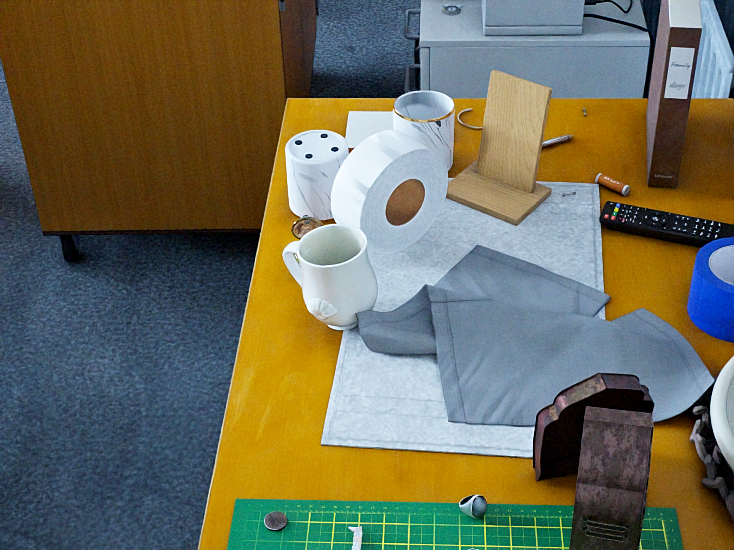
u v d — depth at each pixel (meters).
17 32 2.417
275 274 1.576
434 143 1.697
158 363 2.539
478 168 1.715
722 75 1.906
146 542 2.175
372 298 1.456
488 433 1.344
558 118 1.851
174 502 2.245
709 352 1.439
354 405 1.384
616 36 2.266
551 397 1.381
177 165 2.605
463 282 1.545
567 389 1.208
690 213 1.654
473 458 1.319
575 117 1.852
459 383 1.403
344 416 1.371
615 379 1.205
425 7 2.379
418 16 3.714
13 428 2.405
